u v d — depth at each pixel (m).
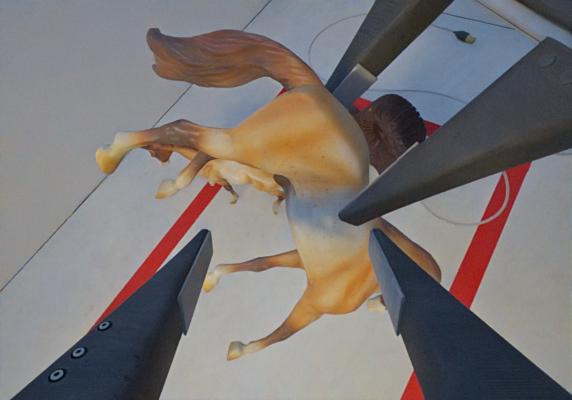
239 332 0.432
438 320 0.101
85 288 0.493
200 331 0.440
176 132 0.157
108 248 0.519
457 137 0.124
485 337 0.095
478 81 0.563
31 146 0.463
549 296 0.399
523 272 0.416
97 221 0.546
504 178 0.476
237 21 0.696
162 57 0.172
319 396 0.387
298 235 0.180
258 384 0.402
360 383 0.387
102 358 0.089
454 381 0.084
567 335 0.379
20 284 0.513
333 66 0.629
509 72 0.116
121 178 0.580
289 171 0.161
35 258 0.530
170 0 0.547
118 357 0.090
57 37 0.434
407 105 0.378
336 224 0.169
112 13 0.479
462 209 0.464
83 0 0.441
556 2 0.108
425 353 0.096
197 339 0.436
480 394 0.079
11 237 0.492
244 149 0.157
